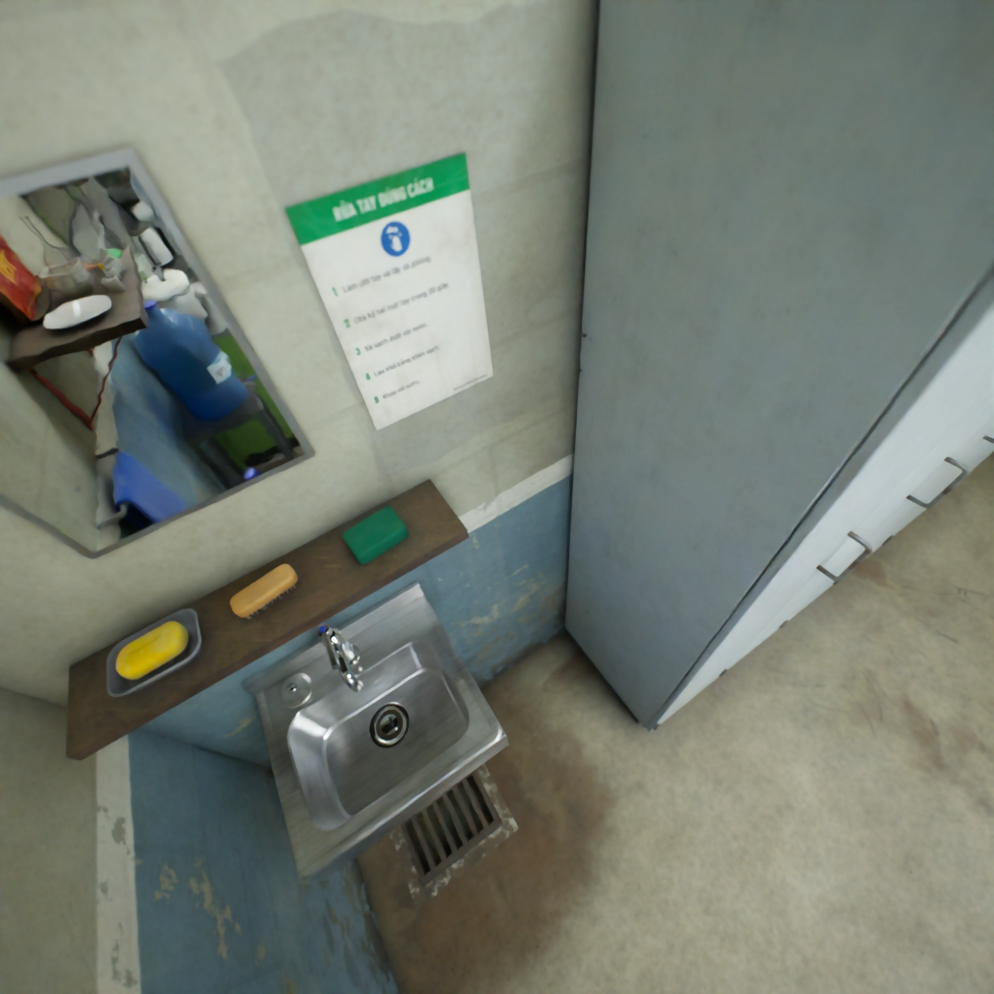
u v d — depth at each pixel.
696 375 0.585
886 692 1.540
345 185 0.454
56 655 0.622
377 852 1.420
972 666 1.561
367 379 0.605
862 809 1.351
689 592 0.850
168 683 0.609
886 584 1.779
